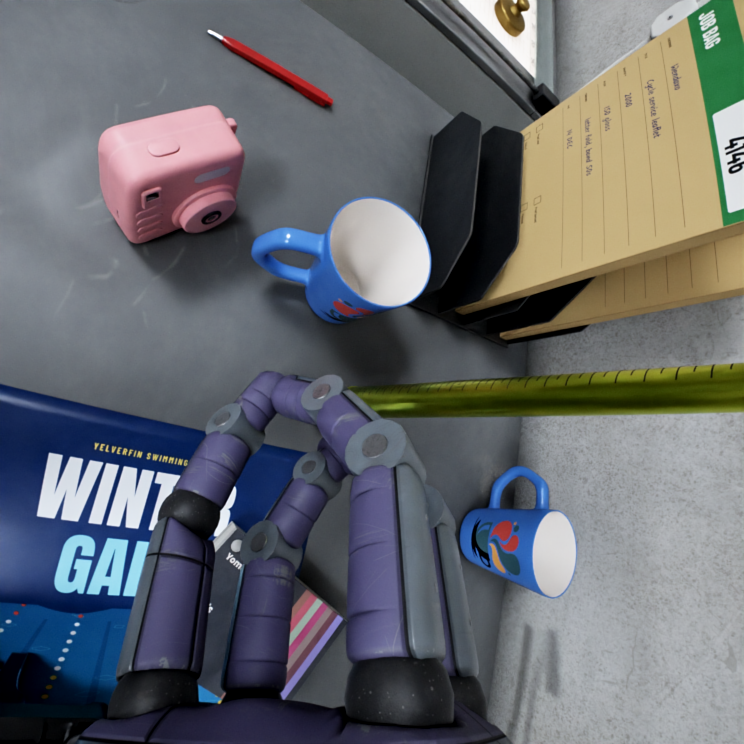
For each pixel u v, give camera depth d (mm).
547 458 488
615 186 298
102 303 257
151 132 199
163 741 67
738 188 217
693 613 311
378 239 314
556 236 342
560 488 462
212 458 138
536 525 345
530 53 567
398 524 86
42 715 164
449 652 97
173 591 100
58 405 237
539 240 360
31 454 226
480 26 492
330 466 172
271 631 125
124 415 259
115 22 269
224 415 154
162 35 290
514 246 351
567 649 398
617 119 309
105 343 256
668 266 326
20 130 232
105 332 257
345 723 61
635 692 330
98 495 245
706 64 247
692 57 257
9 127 228
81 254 251
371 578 78
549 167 369
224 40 316
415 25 455
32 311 232
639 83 295
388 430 109
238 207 319
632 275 355
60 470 234
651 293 335
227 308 307
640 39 496
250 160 328
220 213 276
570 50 620
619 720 333
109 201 232
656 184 267
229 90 321
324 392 136
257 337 320
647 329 415
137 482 260
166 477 271
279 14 356
